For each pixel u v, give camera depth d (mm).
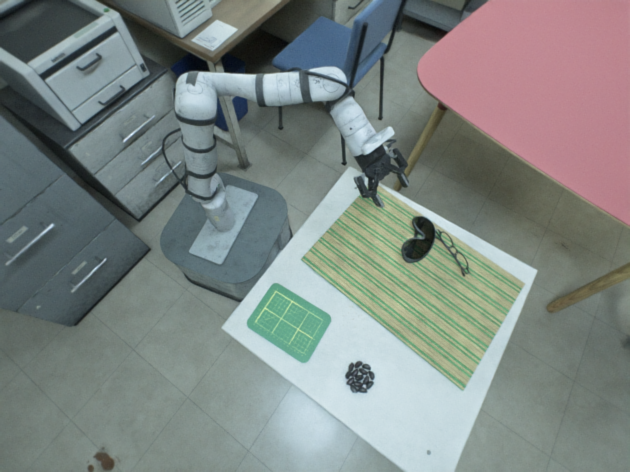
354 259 905
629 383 1440
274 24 2149
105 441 1329
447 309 848
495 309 849
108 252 1409
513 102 1140
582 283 1634
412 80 2244
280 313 841
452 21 2270
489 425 1366
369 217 962
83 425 1353
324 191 1853
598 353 1492
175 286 1609
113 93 1260
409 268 895
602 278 1275
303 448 1325
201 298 1584
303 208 1804
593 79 1193
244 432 1347
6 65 1033
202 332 1516
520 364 1469
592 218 1793
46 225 1083
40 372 1437
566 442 1342
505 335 826
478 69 1211
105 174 1392
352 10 1980
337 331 827
